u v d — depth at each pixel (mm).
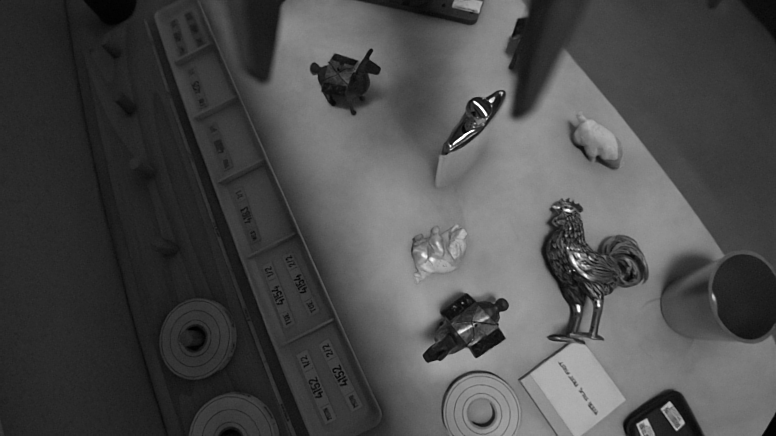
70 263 429
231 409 407
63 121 546
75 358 367
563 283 419
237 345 443
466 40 562
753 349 378
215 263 479
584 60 1525
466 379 403
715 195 1281
